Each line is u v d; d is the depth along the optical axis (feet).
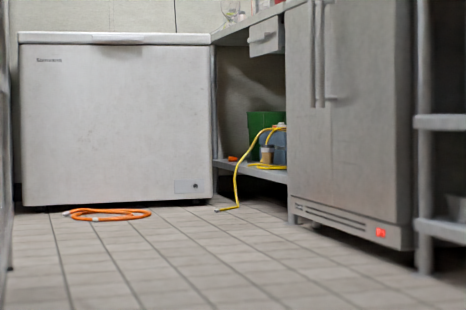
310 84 8.442
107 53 11.884
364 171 7.614
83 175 11.876
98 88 11.873
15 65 13.531
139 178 12.108
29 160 11.652
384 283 6.545
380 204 7.290
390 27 6.983
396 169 6.977
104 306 5.904
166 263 7.601
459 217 6.563
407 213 7.027
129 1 14.004
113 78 11.927
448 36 7.045
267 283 6.620
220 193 14.299
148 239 9.117
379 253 7.955
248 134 14.720
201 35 12.251
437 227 6.444
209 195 12.425
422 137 6.695
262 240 8.907
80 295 6.285
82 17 13.796
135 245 8.704
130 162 12.058
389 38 7.008
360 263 7.439
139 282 6.744
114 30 13.957
